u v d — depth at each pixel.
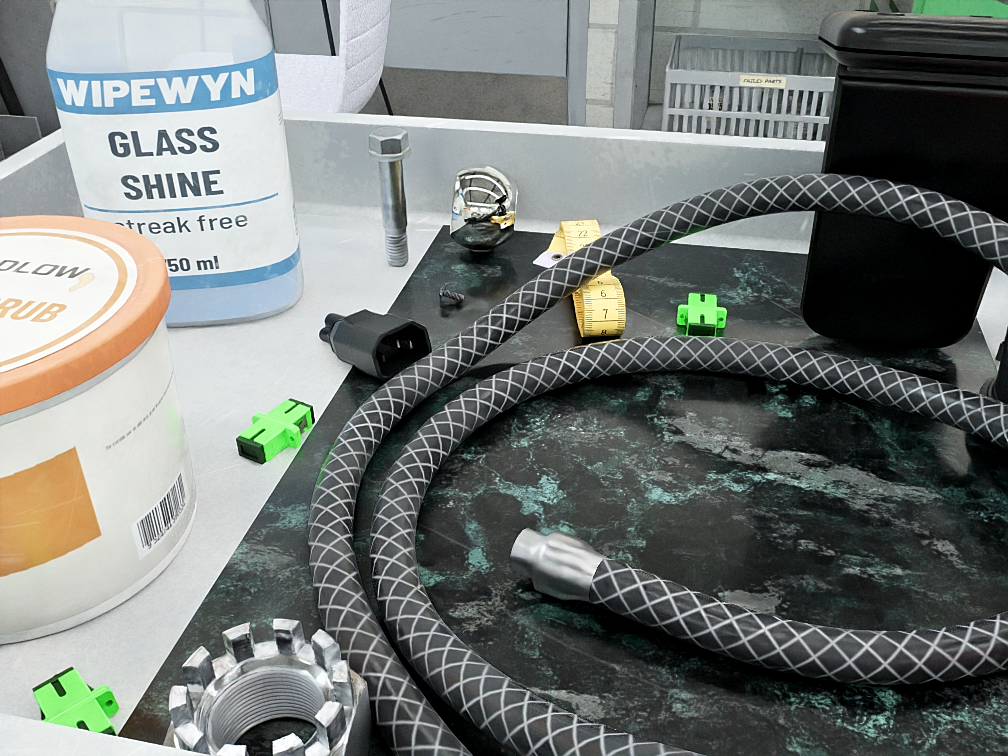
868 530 0.334
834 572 0.317
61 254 0.316
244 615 0.305
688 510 0.344
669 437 0.381
